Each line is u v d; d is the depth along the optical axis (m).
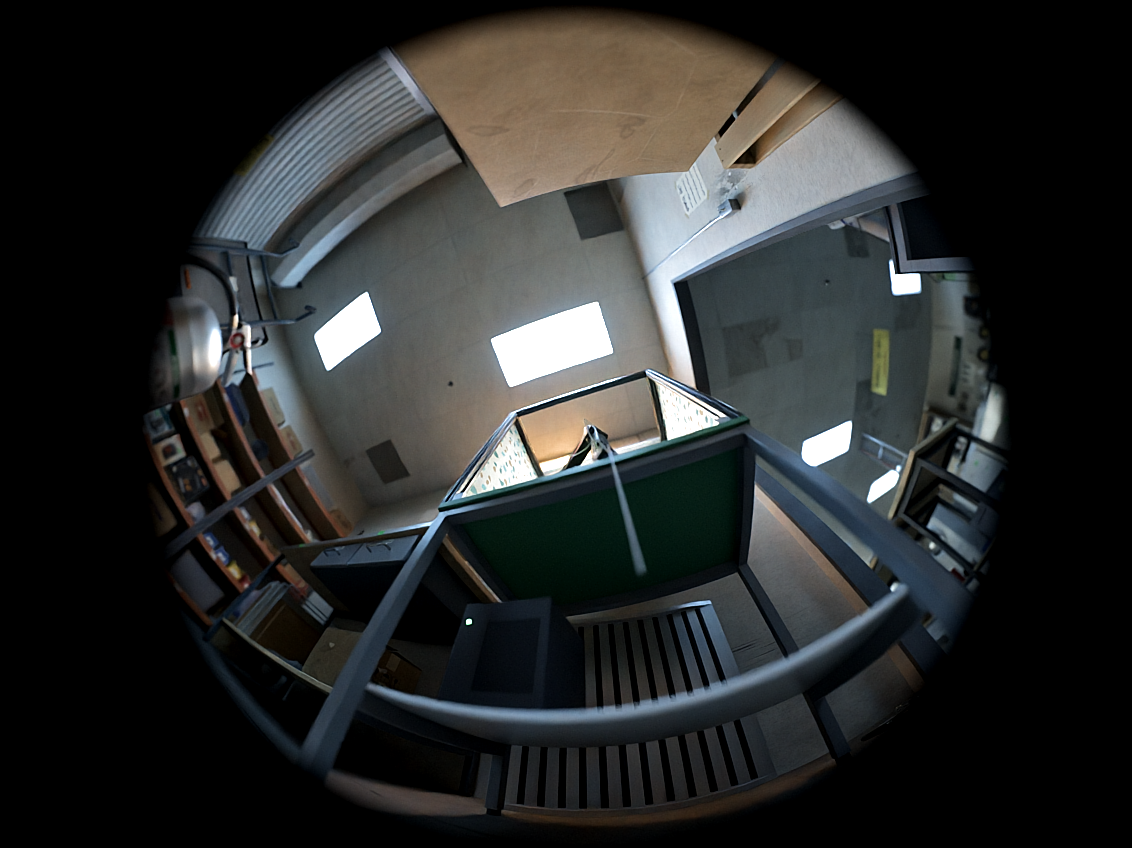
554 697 0.329
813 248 1.935
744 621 0.804
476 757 0.507
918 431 2.836
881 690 0.278
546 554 0.771
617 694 0.660
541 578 0.821
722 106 0.260
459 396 2.719
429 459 3.036
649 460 0.608
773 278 2.149
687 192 0.947
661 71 0.188
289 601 0.927
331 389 2.638
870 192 0.226
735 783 0.279
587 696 0.671
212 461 1.069
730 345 2.478
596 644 0.869
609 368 2.609
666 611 0.932
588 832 0.171
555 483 0.655
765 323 2.358
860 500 0.260
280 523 1.781
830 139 0.223
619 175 0.580
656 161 0.511
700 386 1.939
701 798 0.264
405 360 2.542
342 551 0.929
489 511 0.658
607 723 0.205
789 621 0.705
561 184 0.586
